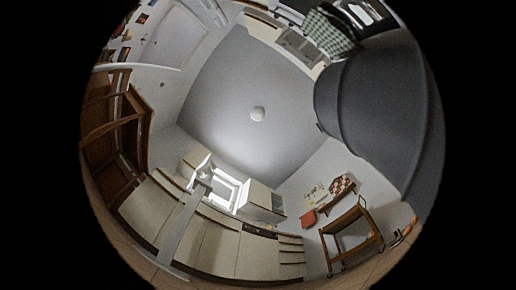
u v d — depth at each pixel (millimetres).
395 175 118
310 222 1408
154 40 1439
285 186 2836
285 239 1227
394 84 89
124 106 455
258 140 2592
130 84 430
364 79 178
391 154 127
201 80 2110
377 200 768
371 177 1049
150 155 1358
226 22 797
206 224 863
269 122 2433
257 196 2066
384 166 160
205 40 1392
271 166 2840
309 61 1117
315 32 349
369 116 183
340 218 822
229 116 2409
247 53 1900
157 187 769
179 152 1961
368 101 177
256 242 992
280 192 2837
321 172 2076
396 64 68
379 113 148
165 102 1635
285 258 911
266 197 2198
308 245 1146
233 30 1668
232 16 759
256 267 670
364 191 1036
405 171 83
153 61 1766
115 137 651
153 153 1438
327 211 1376
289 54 1138
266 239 1097
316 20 267
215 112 2381
